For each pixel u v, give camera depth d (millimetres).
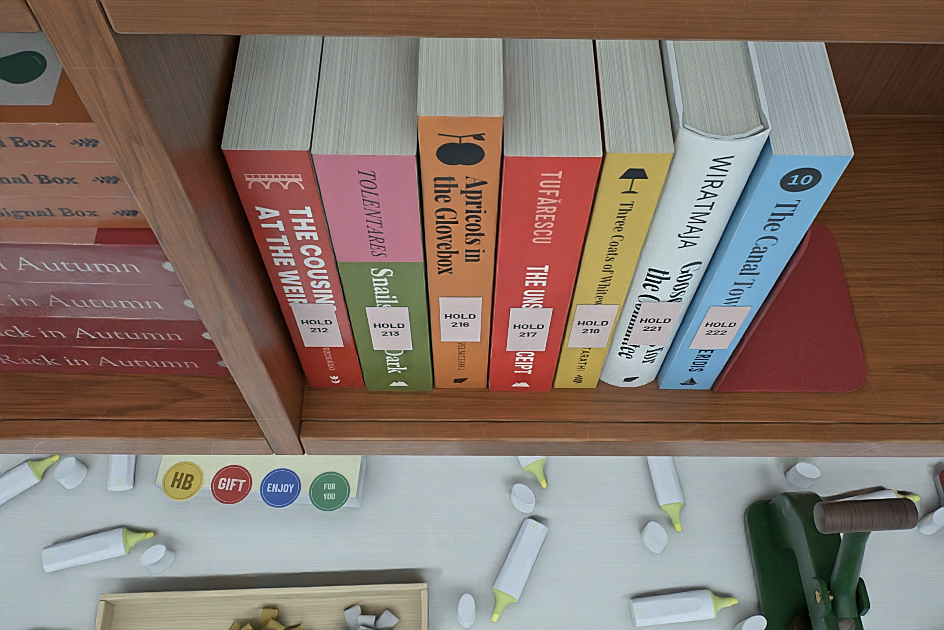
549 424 489
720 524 869
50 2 216
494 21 221
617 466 896
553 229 356
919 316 528
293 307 415
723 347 454
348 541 854
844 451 501
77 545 831
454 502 875
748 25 223
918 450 500
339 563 843
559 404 496
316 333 439
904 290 537
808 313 525
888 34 226
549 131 321
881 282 539
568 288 398
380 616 814
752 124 321
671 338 457
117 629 805
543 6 217
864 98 593
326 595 813
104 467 886
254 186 333
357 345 448
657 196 340
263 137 317
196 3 216
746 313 422
